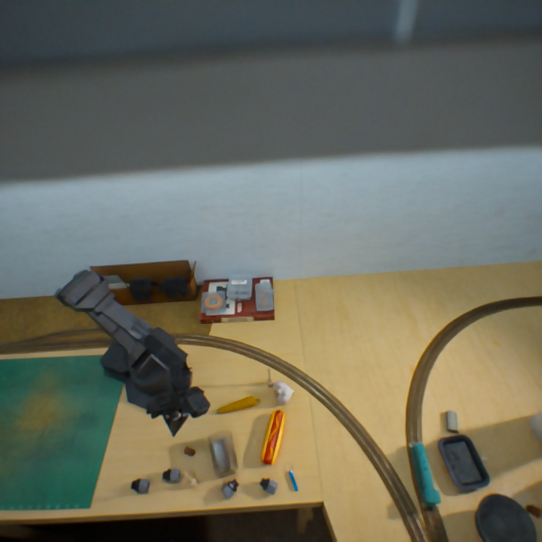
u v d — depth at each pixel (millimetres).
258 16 107
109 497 877
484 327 1175
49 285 1327
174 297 1268
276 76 108
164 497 872
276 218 1145
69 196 1038
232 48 113
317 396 1034
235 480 870
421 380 1049
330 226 1184
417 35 113
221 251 1243
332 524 816
